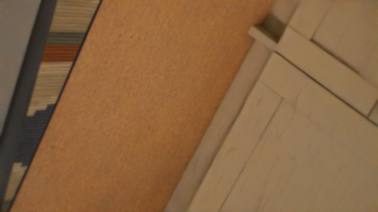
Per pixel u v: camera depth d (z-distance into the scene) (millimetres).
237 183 1878
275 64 1798
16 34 60
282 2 1854
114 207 1895
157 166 1924
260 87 1823
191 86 1823
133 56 1608
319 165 1757
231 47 1846
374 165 1676
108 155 1750
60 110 1545
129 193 1906
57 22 1392
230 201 1892
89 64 1526
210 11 1704
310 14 1744
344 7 1707
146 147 1840
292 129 1790
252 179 1855
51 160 1617
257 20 1857
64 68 1474
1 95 55
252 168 1853
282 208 1813
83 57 1502
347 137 1708
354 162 1710
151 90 1721
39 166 1601
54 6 68
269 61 1806
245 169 1864
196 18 1683
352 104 1698
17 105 56
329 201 1747
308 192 1775
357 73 1693
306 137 1772
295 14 1765
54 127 1563
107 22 1492
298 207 1790
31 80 59
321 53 1733
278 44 1792
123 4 1494
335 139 1732
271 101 1808
